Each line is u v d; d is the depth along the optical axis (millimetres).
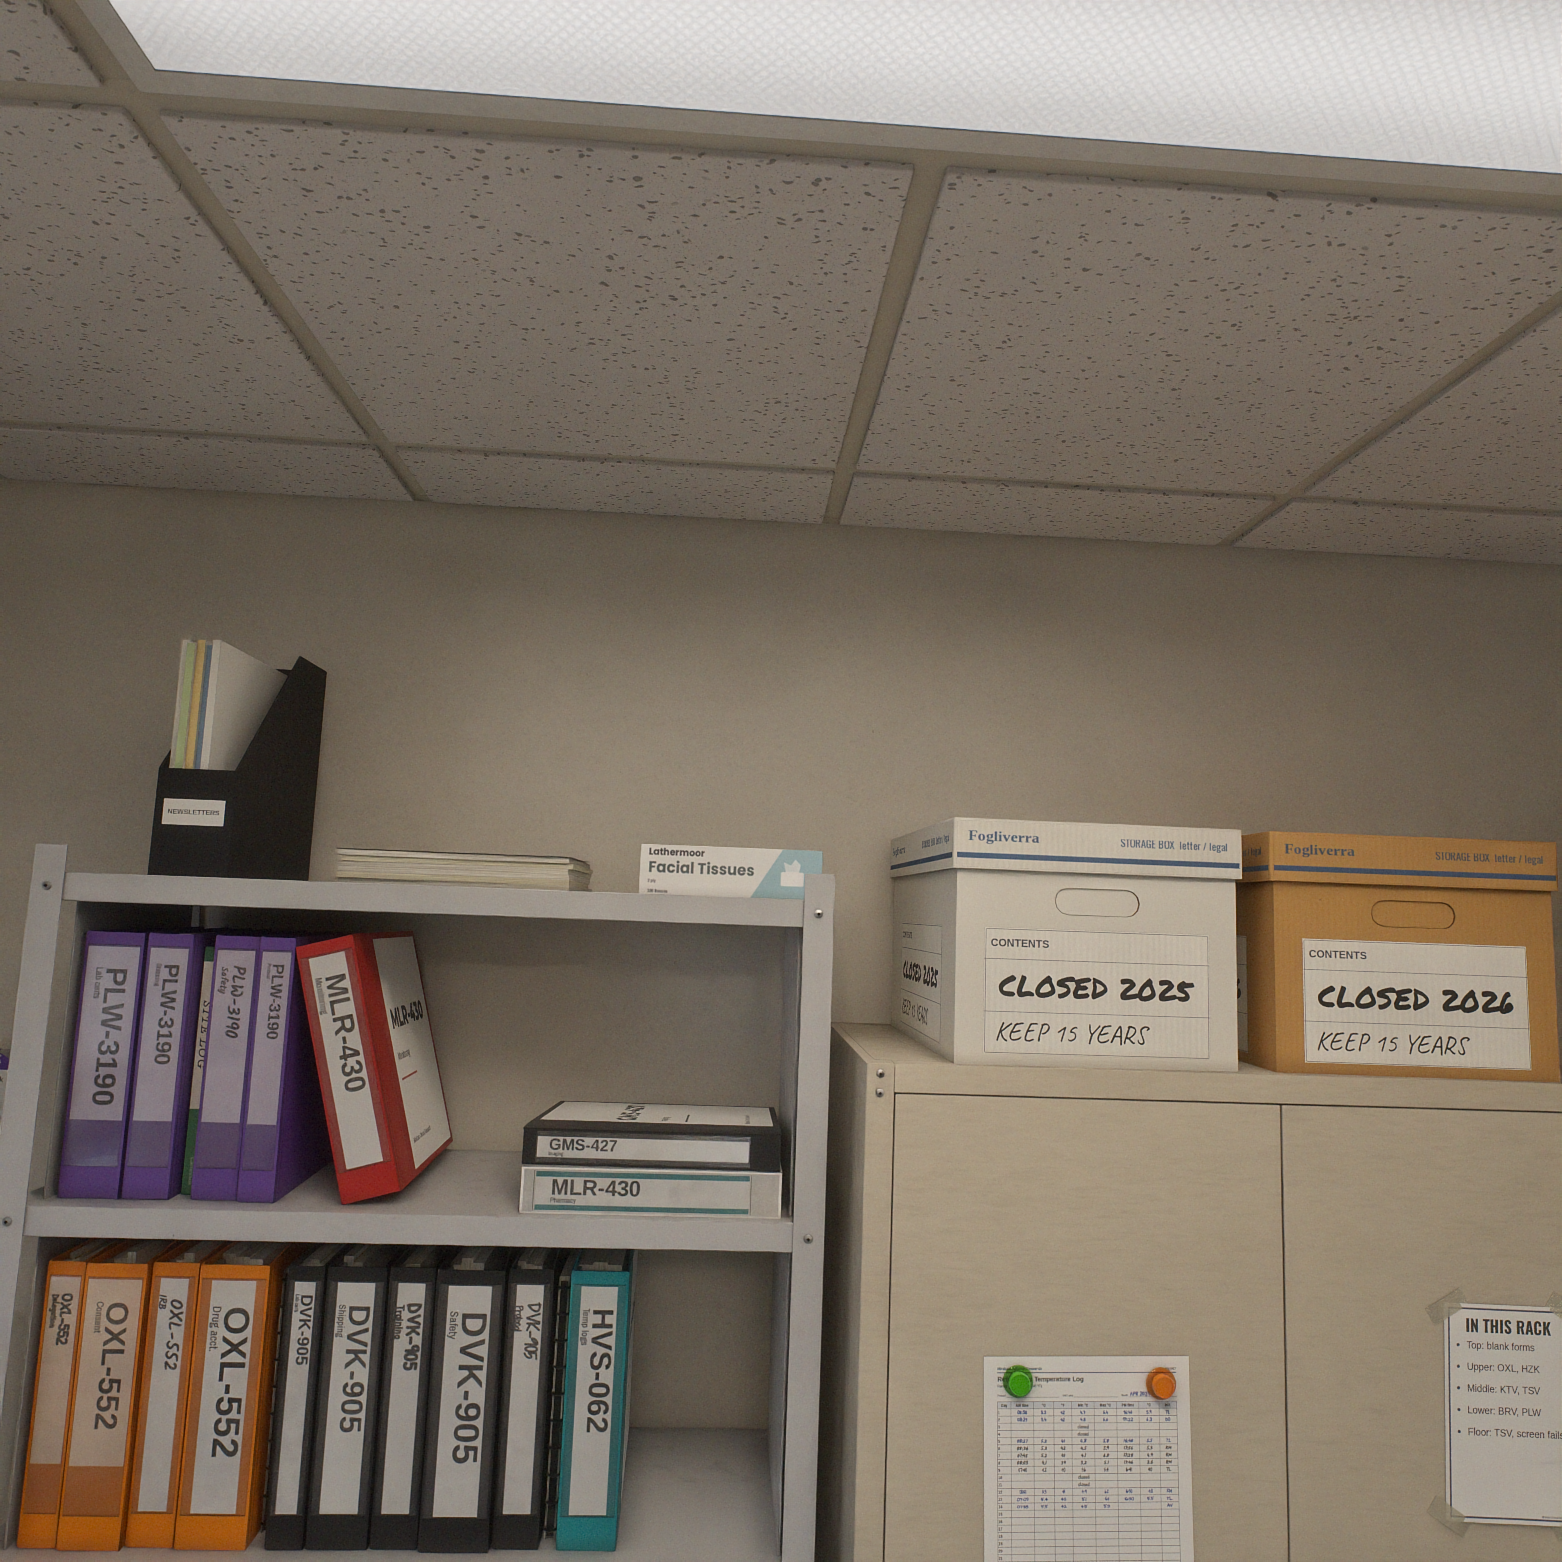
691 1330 1513
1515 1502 1131
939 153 849
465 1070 1537
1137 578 1680
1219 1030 1191
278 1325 1239
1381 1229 1159
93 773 1558
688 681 1621
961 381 1194
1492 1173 1173
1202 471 1406
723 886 1338
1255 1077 1170
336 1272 1210
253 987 1247
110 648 1580
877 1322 1118
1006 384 1197
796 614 1643
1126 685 1658
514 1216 1201
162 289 1070
